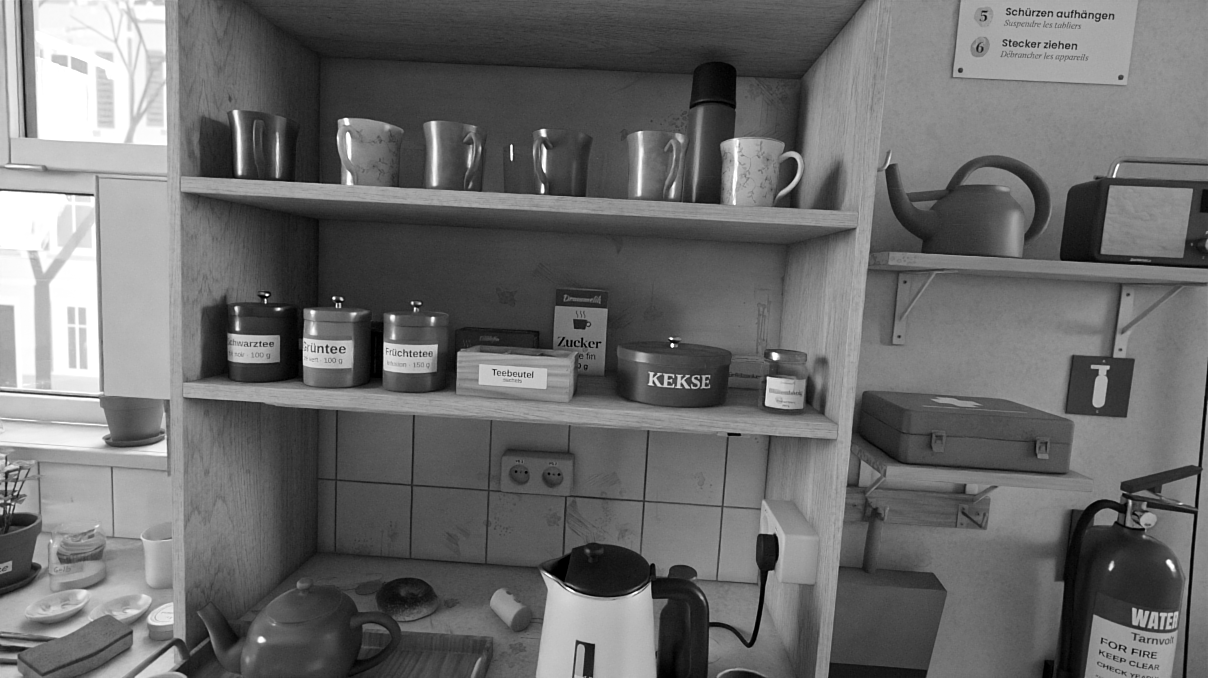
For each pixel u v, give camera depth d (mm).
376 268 1038
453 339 1045
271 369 770
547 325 1036
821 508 757
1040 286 1012
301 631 685
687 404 758
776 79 984
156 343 757
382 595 918
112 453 1081
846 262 720
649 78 992
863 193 688
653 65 957
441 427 1066
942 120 993
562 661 637
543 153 738
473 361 752
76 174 1198
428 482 1077
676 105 994
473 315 1040
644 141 713
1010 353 1024
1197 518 987
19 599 899
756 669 833
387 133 748
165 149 1162
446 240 1029
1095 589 928
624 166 1006
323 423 1074
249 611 902
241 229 833
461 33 872
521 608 887
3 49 1156
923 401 932
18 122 1190
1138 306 1009
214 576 820
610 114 999
